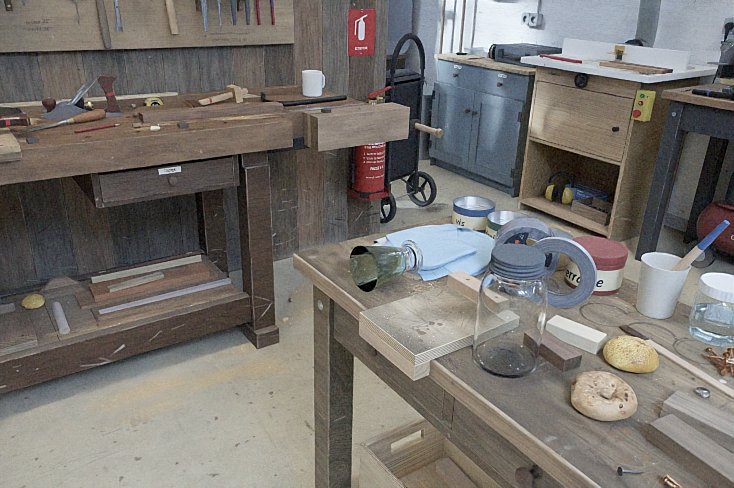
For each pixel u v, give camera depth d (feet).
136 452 6.139
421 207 12.683
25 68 7.299
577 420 2.692
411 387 3.546
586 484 2.392
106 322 6.985
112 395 6.930
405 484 4.914
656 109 10.465
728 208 9.974
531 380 2.943
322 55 9.345
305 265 4.055
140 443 6.253
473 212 4.524
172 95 8.018
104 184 6.210
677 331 3.395
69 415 6.617
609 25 12.265
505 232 3.718
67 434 6.355
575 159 13.145
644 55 10.734
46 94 7.506
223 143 6.575
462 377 2.948
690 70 10.344
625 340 3.065
